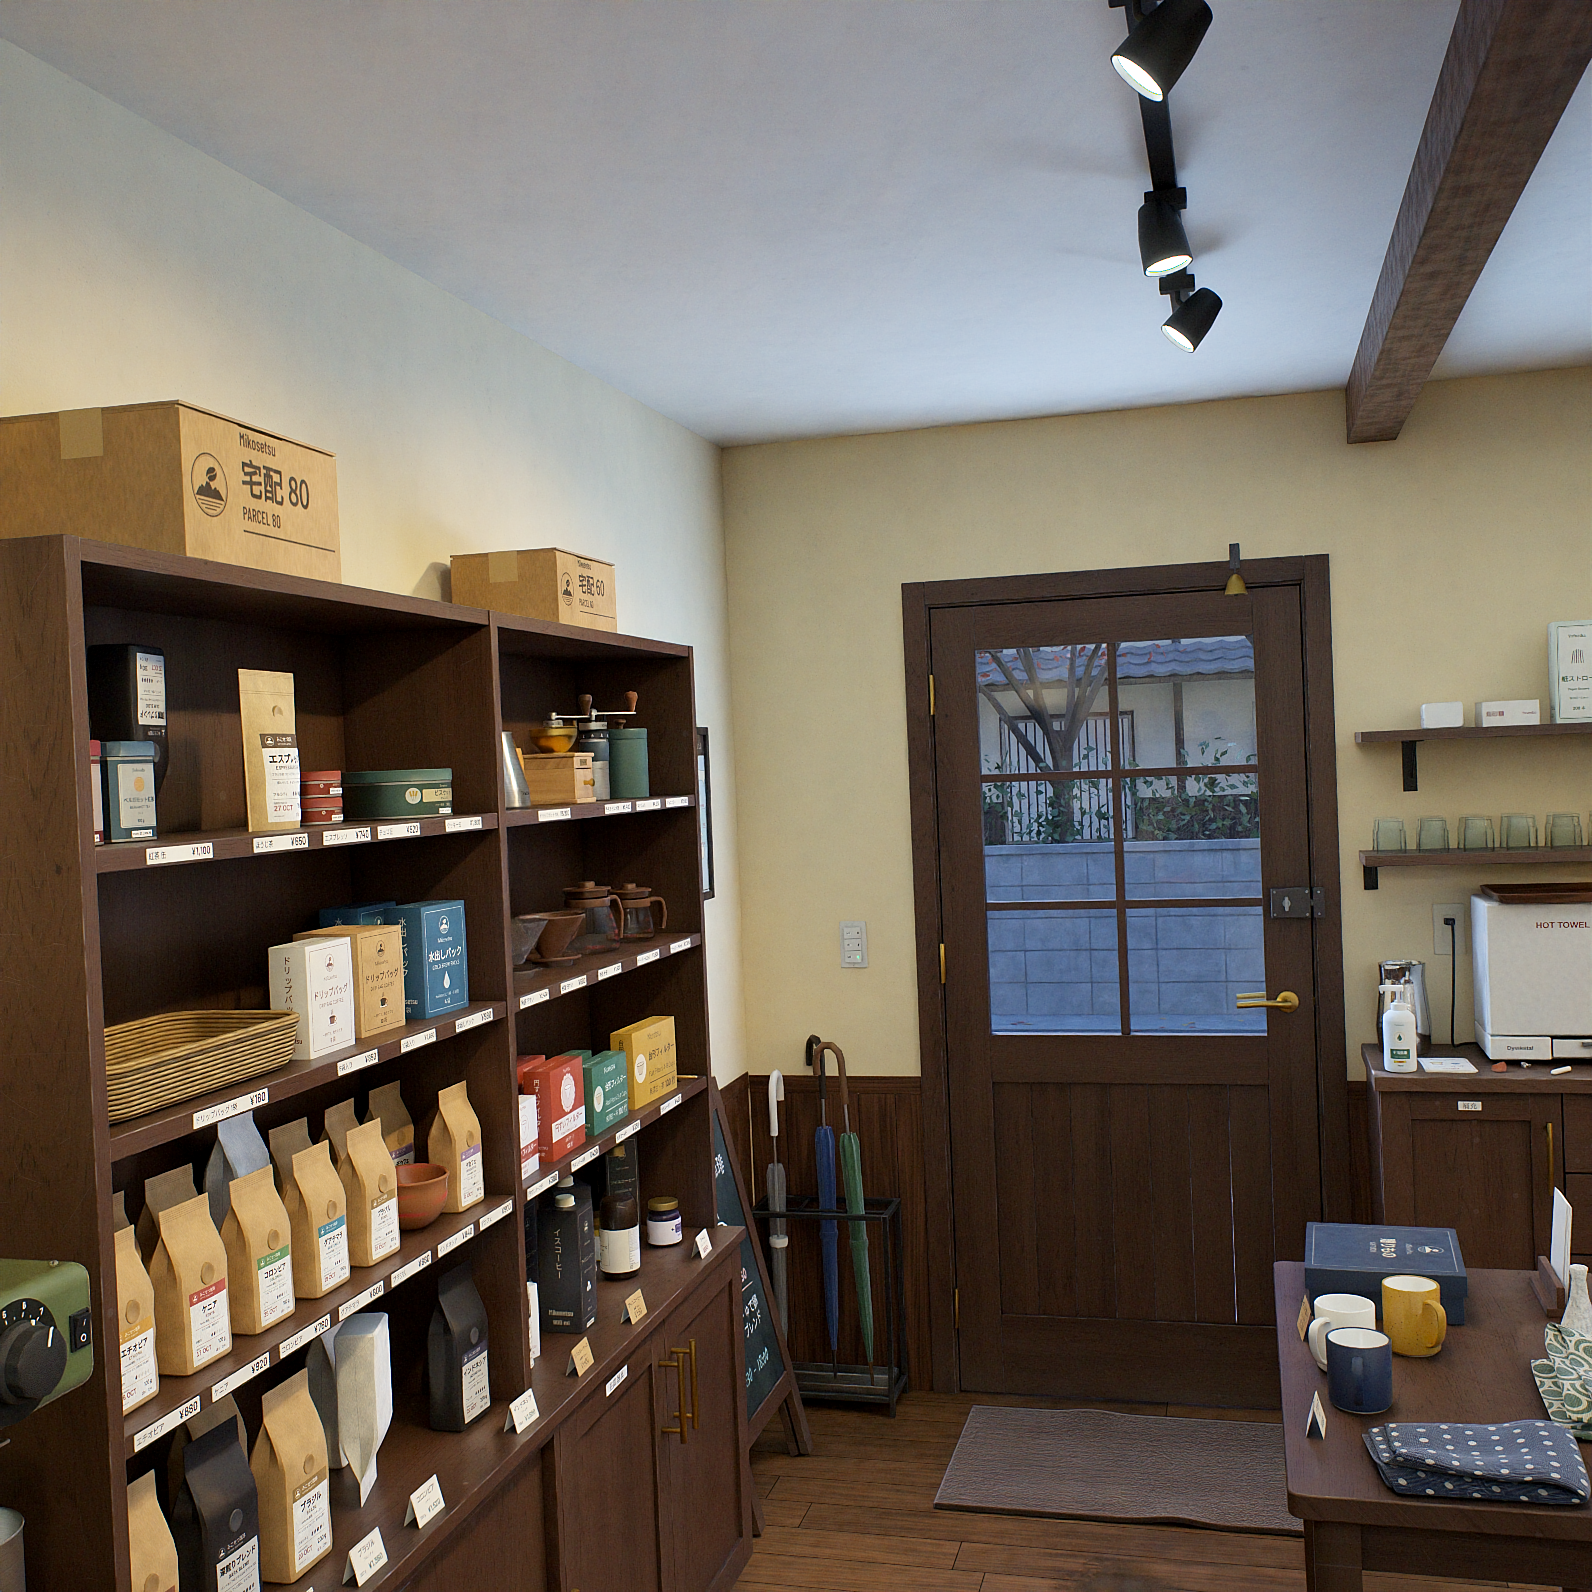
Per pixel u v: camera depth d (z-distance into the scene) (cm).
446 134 212.7
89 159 193.7
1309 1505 191.8
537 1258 275.1
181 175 210.7
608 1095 280.3
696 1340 299.4
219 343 217.3
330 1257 195.7
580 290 284.0
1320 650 392.1
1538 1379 219.6
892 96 206.4
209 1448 176.8
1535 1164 347.1
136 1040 187.9
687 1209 324.6
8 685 152.2
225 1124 199.4
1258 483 395.8
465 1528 213.4
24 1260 134.0
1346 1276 249.3
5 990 153.4
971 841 416.0
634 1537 266.8
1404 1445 199.0
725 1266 314.7
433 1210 220.2
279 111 203.2
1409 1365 230.1
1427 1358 232.5
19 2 172.6
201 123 205.9
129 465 169.7
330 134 211.1
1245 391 387.9
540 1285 267.3
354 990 208.1
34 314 183.8
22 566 151.4
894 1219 424.3
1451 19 191.0
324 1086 233.8
